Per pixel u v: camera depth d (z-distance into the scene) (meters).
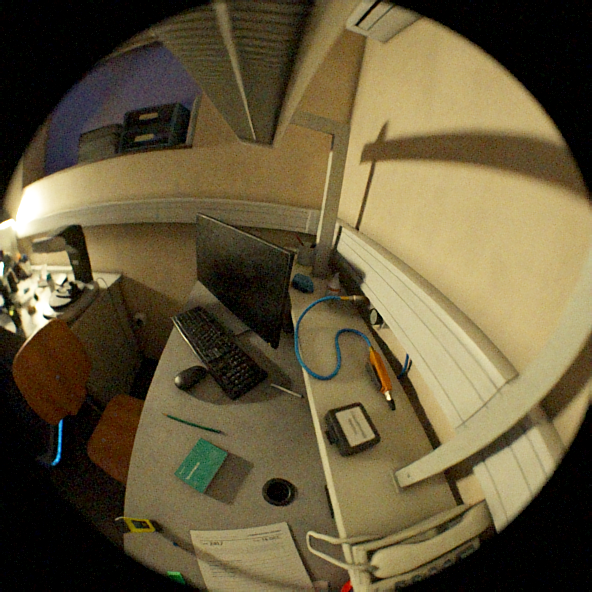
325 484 0.357
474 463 0.144
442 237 0.332
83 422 0.714
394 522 0.148
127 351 1.064
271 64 0.100
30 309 0.432
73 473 0.374
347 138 0.517
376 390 0.374
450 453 0.143
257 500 0.301
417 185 0.389
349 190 0.762
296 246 1.052
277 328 0.617
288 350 0.742
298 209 0.893
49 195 0.519
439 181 0.320
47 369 0.320
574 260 0.082
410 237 0.428
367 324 0.599
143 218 0.775
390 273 0.415
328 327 0.529
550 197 0.102
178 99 0.663
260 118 0.283
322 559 0.178
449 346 0.250
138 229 0.846
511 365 0.172
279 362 0.685
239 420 0.477
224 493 0.299
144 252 0.919
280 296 0.564
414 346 0.327
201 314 0.781
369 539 0.122
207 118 0.635
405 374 0.410
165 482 0.274
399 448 0.264
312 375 0.383
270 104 0.205
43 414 0.232
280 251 0.515
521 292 0.173
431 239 0.362
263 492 0.320
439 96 0.240
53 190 0.520
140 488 0.231
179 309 1.144
